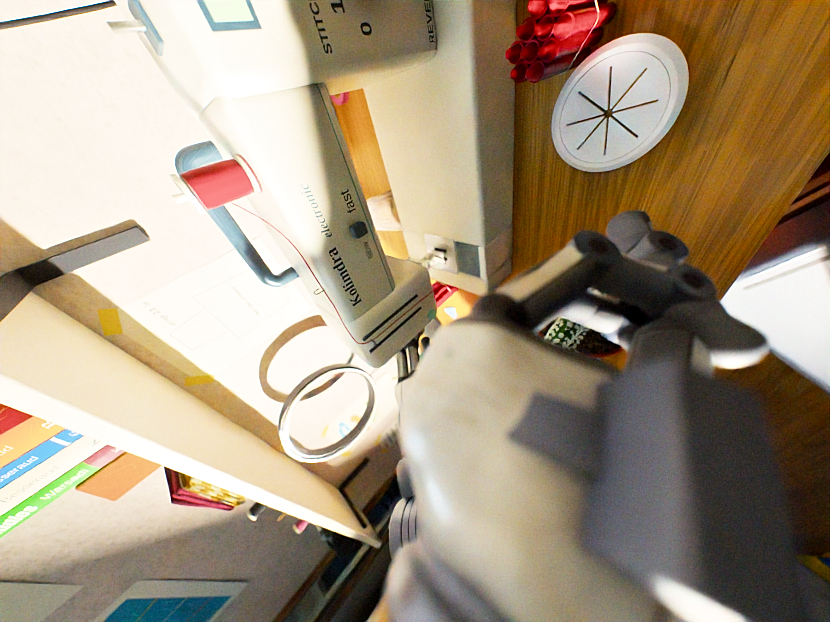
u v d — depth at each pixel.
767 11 0.162
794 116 0.177
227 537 0.668
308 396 0.708
